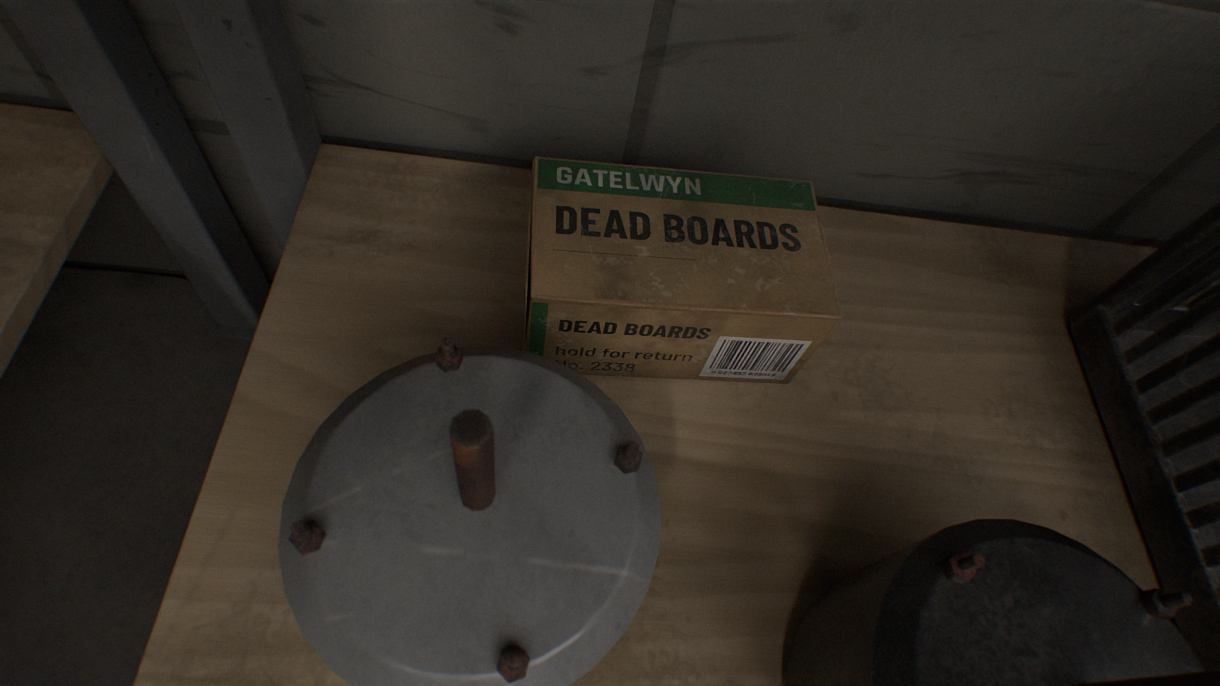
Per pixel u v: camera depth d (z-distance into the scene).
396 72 0.449
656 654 0.344
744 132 0.485
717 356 0.400
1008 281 0.509
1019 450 0.437
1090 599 0.263
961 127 0.476
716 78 0.447
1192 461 0.444
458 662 0.222
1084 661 0.249
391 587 0.229
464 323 0.423
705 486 0.393
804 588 0.372
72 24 0.365
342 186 0.462
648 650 0.345
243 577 0.334
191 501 0.554
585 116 0.476
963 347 0.472
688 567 0.368
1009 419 0.447
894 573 0.271
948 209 0.548
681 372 0.416
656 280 0.361
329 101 0.470
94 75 0.393
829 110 0.467
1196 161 0.497
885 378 0.449
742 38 0.421
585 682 0.333
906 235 0.517
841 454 0.416
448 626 0.226
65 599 0.507
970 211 0.549
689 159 0.509
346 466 0.247
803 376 0.440
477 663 0.223
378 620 0.224
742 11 0.406
